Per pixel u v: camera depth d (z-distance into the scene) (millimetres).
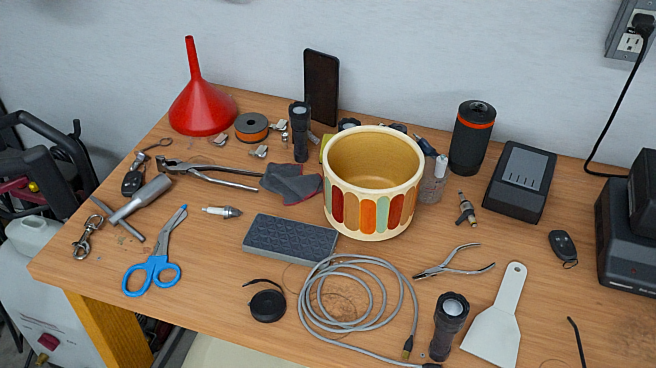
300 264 839
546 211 933
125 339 1098
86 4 1172
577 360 732
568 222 915
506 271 830
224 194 952
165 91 1275
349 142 897
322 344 744
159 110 1325
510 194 884
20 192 1277
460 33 946
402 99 1078
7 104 1507
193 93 1049
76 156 1156
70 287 831
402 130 898
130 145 1455
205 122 1056
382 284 812
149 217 910
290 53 1089
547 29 894
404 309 786
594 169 1013
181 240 874
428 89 1043
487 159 1030
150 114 1346
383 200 791
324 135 1041
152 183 923
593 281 827
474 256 859
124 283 804
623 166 1021
